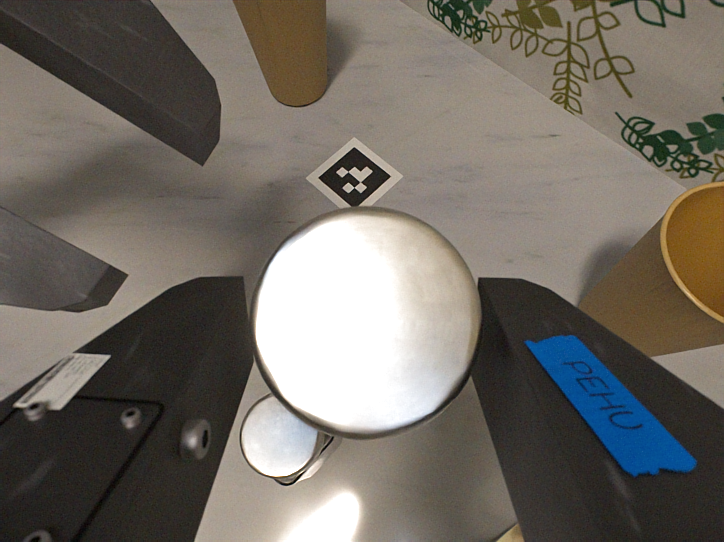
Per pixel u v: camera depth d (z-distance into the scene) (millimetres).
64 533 51
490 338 97
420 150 455
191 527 74
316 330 88
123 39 112
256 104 480
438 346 88
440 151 454
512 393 82
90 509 54
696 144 396
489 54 492
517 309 94
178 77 115
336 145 459
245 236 423
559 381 74
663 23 349
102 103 130
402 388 87
